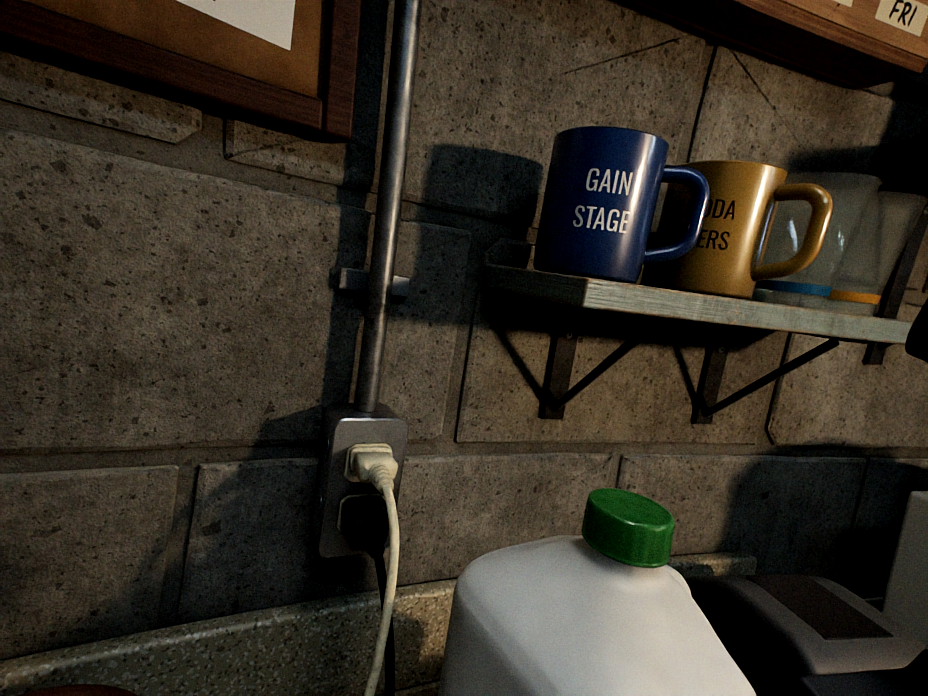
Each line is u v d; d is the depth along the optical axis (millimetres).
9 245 343
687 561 632
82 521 387
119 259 364
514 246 479
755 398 650
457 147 440
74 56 321
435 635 503
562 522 568
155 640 406
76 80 340
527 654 273
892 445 772
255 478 426
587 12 464
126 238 363
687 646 277
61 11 322
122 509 395
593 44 472
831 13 500
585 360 538
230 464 418
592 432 561
